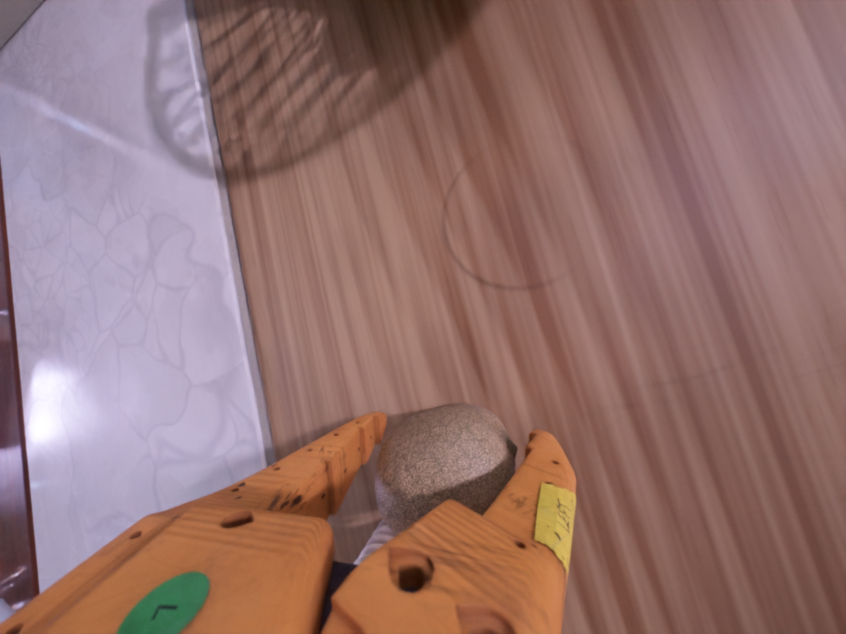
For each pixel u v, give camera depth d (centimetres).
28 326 22.8
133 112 19.2
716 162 9.5
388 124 13.4
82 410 20.2
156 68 18.5
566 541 5.1
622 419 10.2
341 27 14.4
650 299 10.0
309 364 14.5
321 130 14.6
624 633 10.0
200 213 16.9
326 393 14.1
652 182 10.1
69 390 20.8
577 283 10.7
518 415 11.3
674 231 9.8
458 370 12.1
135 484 18.1
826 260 8.6
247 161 16.2
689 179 9.7
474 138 12.1
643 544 9.9
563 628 10.6
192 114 17.3
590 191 10.7
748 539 9.0
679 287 9.8
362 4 14.0
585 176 10.8
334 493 7.6
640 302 10.1
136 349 18.5
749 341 9.1
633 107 10.3
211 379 16.3
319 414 14.2
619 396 10.2
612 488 10.2
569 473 6.9
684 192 9.8
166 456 17.3
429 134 12.8
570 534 5.3
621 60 10.5
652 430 9.9
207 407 16.3
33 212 23.0
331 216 14.3
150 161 18.5
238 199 16.3
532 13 11.5
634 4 10.4
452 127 12.4
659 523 9.8
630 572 10.0
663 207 10.0
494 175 11.8
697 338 9.6
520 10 11.7
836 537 8.4
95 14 20.9
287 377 14.9
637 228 10.2
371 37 13.8
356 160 13.9
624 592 10.0
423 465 7.8
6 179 24.6
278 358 15.1
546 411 11.0
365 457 9.5
